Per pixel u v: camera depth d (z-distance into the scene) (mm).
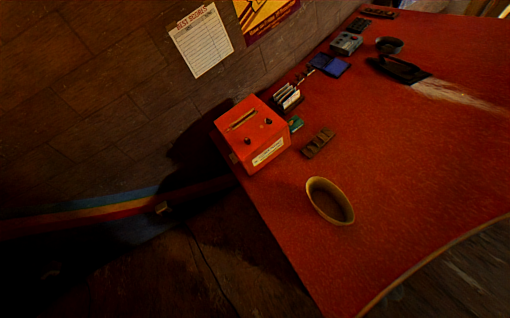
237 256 792
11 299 847
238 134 563
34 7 456
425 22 605
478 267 606
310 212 404
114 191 756
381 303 469
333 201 397
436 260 621
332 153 475
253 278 720
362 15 789
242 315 675
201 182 918
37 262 814
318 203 408
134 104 626
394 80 523
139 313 795
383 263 326
